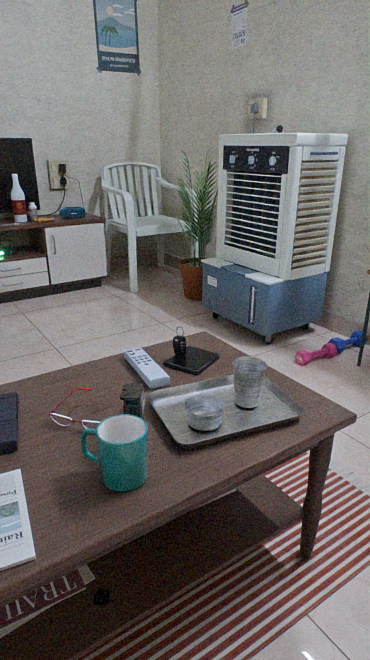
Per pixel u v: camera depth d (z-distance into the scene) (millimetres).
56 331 2395
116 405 942
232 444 821
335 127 2139
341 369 2002
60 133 3002
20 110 2824
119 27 2991
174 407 933
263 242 2206
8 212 2981
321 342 2276
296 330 2422
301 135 1864
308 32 2148
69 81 2928
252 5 2395
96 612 811
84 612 811
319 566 1058
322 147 1957
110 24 2954
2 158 2667
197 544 950
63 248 2866
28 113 2855
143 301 2860
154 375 1015
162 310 2706
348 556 1084
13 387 1010
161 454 793
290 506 1051
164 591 850
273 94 2408
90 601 830
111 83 3081
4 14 2615
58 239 2829
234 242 2393
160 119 3355
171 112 3219
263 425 846
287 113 2358
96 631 779
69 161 3094
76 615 806
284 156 1928
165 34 3079
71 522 650
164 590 852
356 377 1933
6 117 2793
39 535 628
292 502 1063
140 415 771
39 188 3042
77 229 2877
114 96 3121
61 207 3167
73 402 952
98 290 3072
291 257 2074
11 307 2744
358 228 2154
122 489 703
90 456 742
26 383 1027
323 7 2055
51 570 587
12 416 858
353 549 1103
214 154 2924
